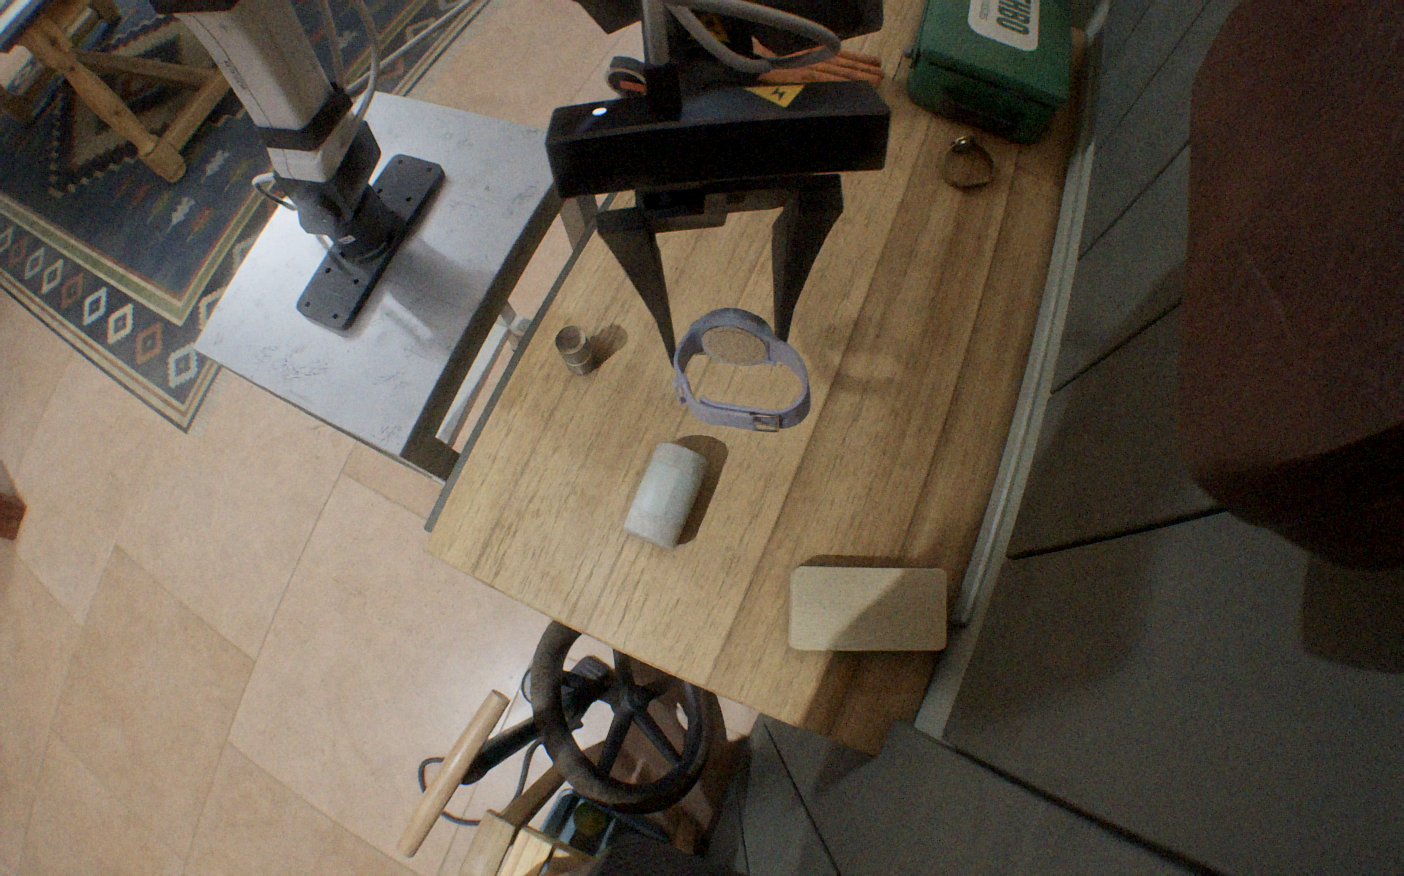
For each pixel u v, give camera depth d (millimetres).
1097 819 215
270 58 312
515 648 1234
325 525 1295
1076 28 715
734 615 493
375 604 1250
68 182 1608
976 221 599
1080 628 274
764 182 265
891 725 469
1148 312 320
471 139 613
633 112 213
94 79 1135
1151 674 207
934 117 638
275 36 306
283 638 1221
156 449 1338
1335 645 126
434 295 560
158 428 1353
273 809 1108
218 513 1295
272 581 1255
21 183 1627
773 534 511
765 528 513
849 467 527
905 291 574
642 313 564
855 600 469
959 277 580
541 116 1612
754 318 343
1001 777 281
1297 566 153
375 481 1326
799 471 526
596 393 543
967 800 298
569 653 1234
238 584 1250
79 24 1731
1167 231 322
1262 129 112
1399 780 88
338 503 1310
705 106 213
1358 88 79
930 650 459
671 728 1195
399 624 1240
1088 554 296
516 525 511
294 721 1169
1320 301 86
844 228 592
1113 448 312
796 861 520
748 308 567
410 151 609
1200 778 156
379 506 1310
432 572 1273
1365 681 111
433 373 538
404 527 1299
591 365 539
